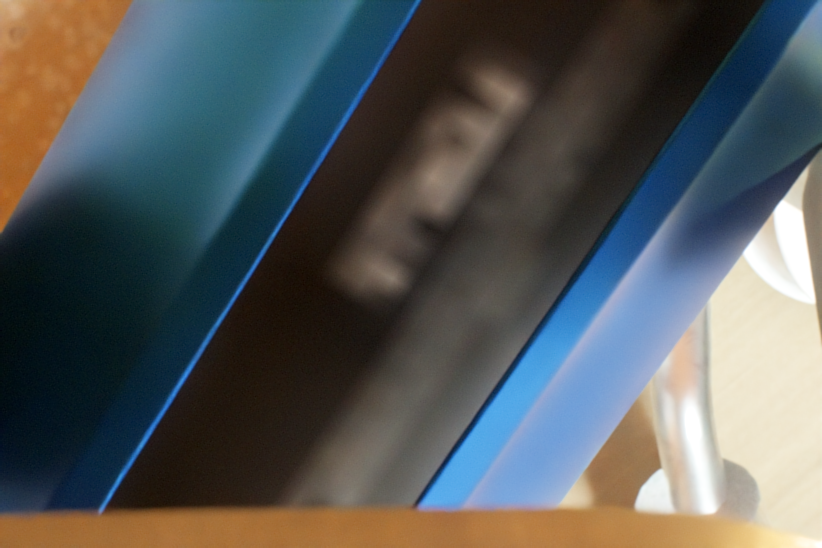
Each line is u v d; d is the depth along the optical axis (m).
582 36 0.118
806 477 0.435
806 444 0.433
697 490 0.367
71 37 0.351
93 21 0.352
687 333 0.368
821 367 0.430
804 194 0.151
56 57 0.351
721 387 0.421
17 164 0.353
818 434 0.434
